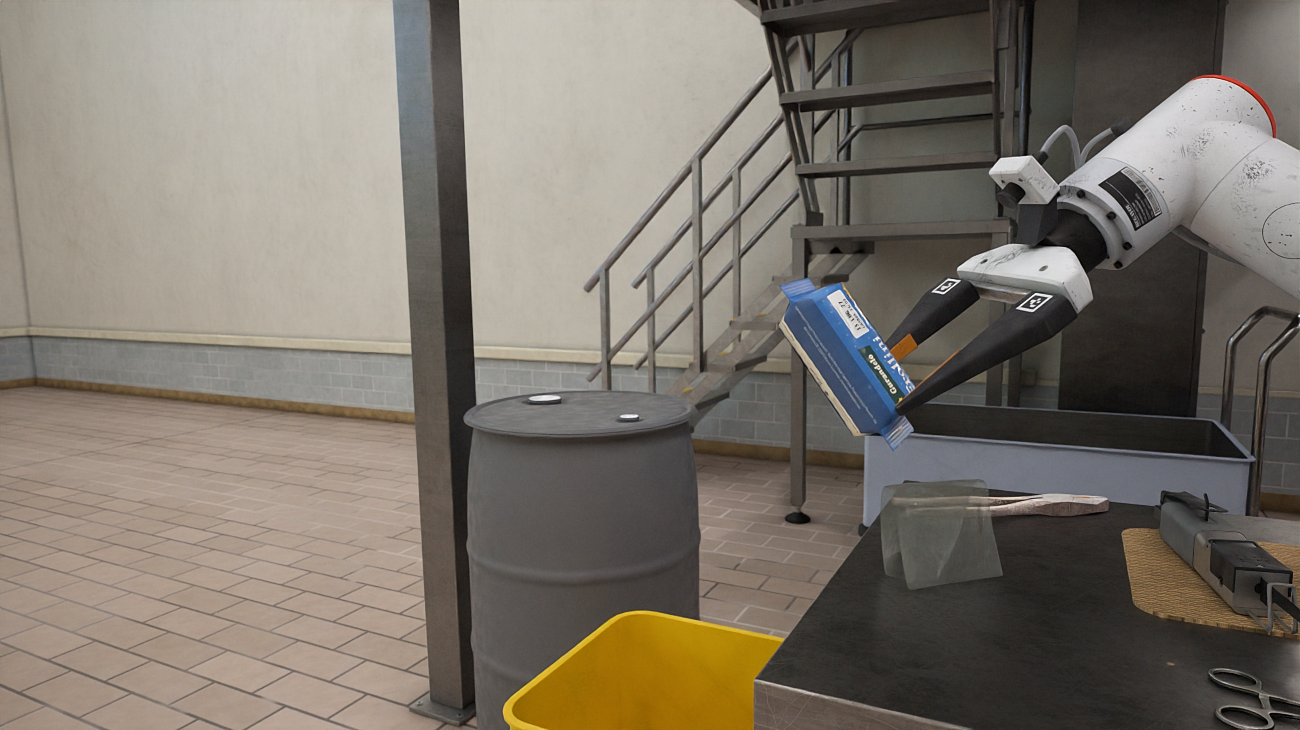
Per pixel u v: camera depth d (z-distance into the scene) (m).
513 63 4.653
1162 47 2.555
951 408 2.883
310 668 2.104
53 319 7.171
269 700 1.951
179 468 4.239
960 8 2.501
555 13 4.488
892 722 0.501
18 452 4.674
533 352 4.793
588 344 4.652
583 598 1.476
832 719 0.519
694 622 1.084
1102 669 0.547
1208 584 0.677
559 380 4.767
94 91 6.495
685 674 1.095
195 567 2.829
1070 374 2.785
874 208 3.831
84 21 6.444
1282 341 2.028
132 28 6.181
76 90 6.604
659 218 4.350
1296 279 0.552
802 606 2.433
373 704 1.926
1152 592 0.663
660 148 4.297
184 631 2.330
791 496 3.216
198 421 5.537
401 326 5.293
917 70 3.671
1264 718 0.481
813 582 2.612
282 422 5.454
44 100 6.828
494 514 1.516
